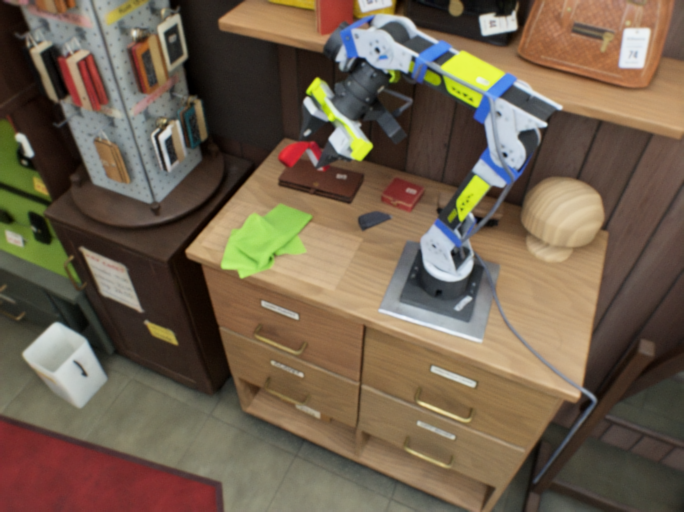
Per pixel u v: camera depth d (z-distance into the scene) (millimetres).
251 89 1412
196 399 1921
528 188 1269
